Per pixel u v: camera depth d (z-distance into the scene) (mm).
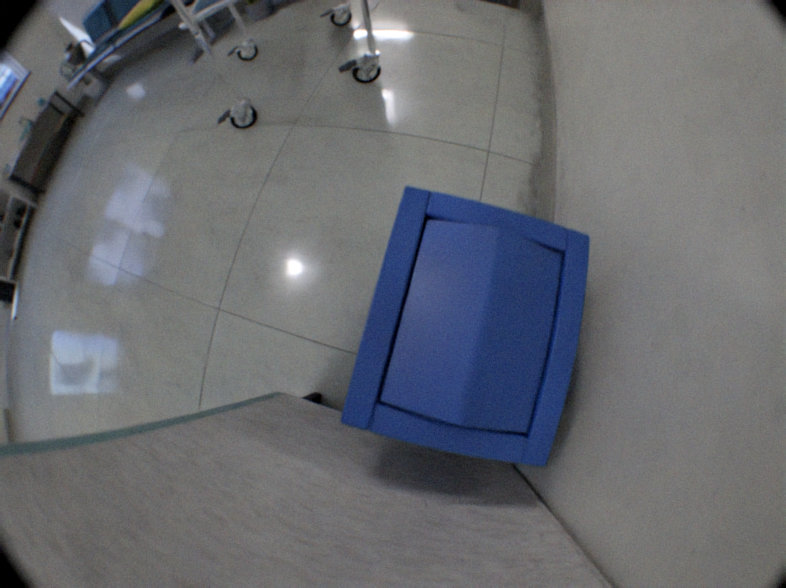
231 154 773
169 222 750
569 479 274
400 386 273
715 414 112
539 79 762
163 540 92
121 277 736
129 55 1077
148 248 743
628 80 261
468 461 422
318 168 735
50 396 688
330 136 753
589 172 413
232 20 969
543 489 322
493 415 255
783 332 64
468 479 348
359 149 738
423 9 870
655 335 210
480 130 729
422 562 162
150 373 671
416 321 283
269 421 372
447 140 728
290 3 972
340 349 655
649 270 236
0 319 730
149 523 98
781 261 69
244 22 974
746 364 94
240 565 108
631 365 237
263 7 870
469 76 772
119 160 856
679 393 158
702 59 103
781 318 68
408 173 716
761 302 88
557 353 268
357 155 735
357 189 716
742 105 77
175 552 89
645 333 226
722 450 93
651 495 142
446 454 439
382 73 791
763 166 74
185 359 671
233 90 613
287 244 703
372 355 279
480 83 764
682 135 172
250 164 758
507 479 364
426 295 285
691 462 118
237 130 791
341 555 153
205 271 709
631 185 281
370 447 397
